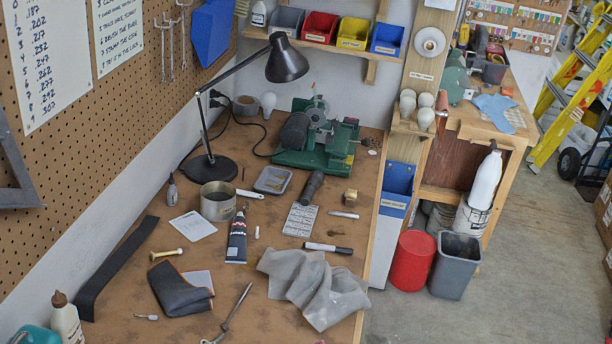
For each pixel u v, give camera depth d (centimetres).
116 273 119.9
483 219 252.0
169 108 140.0
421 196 274.3
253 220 143.6
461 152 264.5
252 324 112.5
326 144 179.0
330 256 134.8
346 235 143.0
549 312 252.5
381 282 250.0
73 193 99.4
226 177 156.8
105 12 96.6
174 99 142.2
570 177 361.3
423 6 175.9
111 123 109.3
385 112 202.1
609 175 326.6
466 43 295.5
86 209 110.0
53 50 83.1
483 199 244.6
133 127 120.4
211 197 144.3
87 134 100.3
